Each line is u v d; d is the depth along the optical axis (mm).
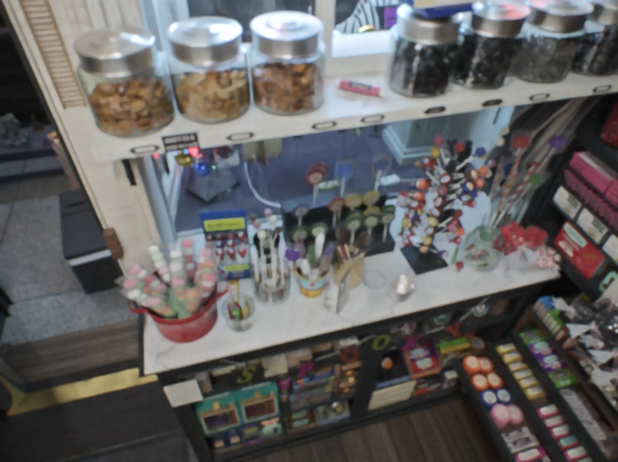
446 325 1649
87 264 2611
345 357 1621
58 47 883
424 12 889
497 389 1724
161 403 2289
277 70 911
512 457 1519
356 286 1522
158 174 1459
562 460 1466
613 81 1101
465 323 1827
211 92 874
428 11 882
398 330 1594
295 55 858
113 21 878
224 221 1490
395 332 1737
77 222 2712
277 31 850
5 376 2144
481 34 970
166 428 2201
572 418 1511
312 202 1561
